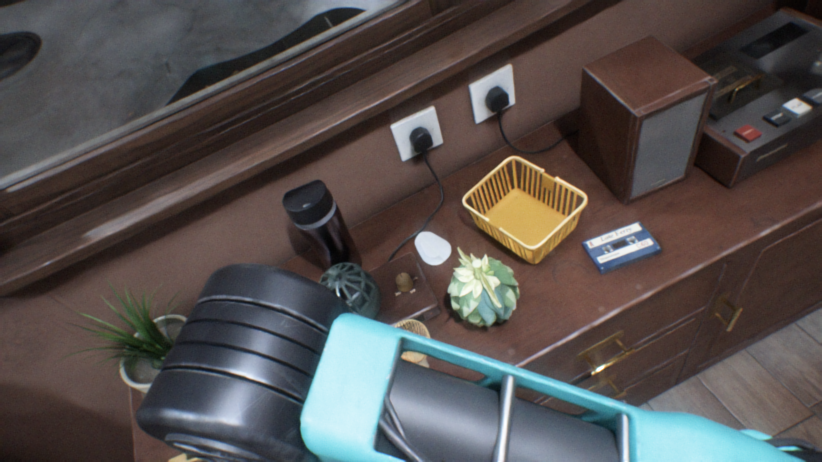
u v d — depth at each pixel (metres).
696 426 0.311
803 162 0.899
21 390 0.987
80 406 1.080
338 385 0.283
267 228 0.969
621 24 1.009
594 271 0.866
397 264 0.922
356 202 1.021
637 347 1.027
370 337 0.300
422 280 0.890
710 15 1.099
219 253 0.962
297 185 0.931
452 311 0.882
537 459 0.298
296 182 0.926
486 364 0.312
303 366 0.282
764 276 1.054
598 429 0.324
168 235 0.889
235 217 0.922
